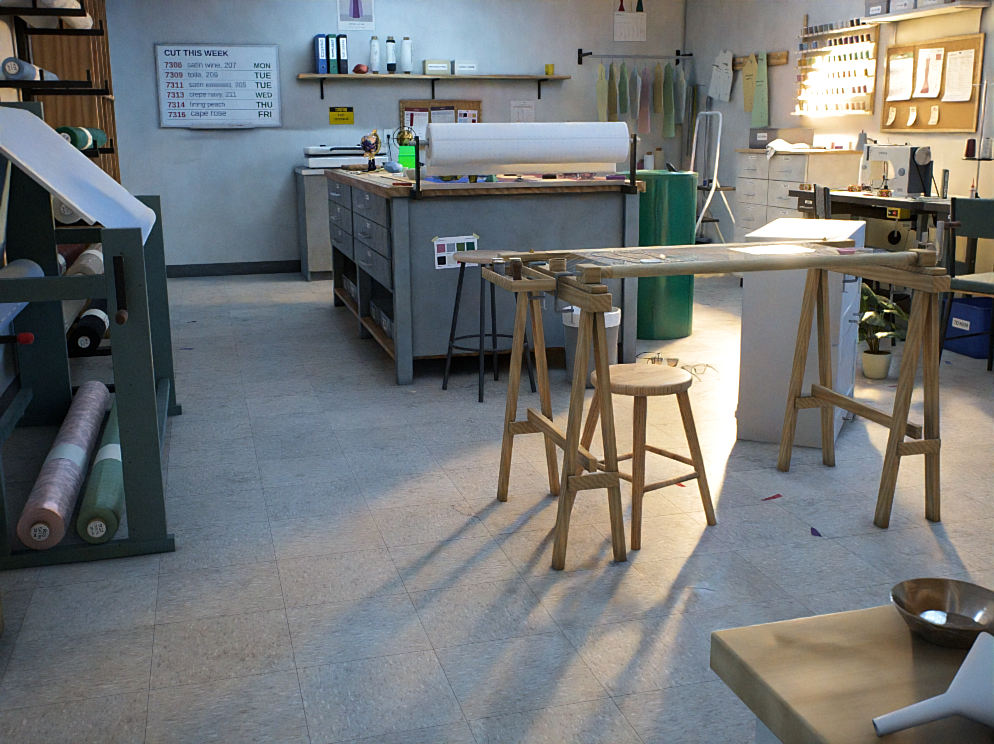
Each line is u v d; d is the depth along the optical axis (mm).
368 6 8365
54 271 4053
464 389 4684
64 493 2948
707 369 5035
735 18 8282
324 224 8007
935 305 2906
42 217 4000
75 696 2154
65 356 4130
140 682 2206
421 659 2293
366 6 8361
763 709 730
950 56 5950
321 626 2450
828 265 2826
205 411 4350
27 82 4328
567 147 4553
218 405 4444
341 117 8489
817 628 806
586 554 2853
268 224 8510
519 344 3165
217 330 6131
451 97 8704
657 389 2861
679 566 2770
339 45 8132
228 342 5778
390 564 2797
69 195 2761
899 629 803
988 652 650
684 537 2966
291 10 8214
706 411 4287
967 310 5250
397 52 8506
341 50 8141
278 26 8212
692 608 2526
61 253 4884
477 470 3566
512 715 2071
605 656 2299
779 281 3722
